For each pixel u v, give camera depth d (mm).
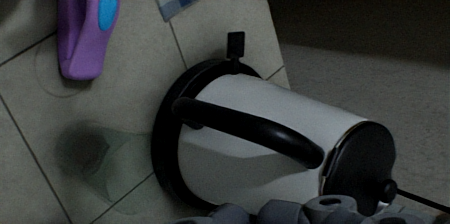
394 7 1380
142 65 690
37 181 629
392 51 1227
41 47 600
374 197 639
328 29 1381
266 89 691
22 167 613
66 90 629
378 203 658
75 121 645
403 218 170
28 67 595
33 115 609
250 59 811
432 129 994
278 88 697
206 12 739
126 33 665
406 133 1004
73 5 587
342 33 1347
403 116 1043
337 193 593
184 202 749
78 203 670
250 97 679
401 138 997
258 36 812
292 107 650
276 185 625
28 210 628
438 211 846
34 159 621
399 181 916
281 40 1401
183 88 709
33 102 606
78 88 638
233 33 718
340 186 593
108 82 663
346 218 178
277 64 851
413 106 1058
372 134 615
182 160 705
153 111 715
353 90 1151
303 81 1227
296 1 1555
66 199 658
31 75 599
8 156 600
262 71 832
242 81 712
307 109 644
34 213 634
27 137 610
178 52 722
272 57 840
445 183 886
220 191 687
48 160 632
